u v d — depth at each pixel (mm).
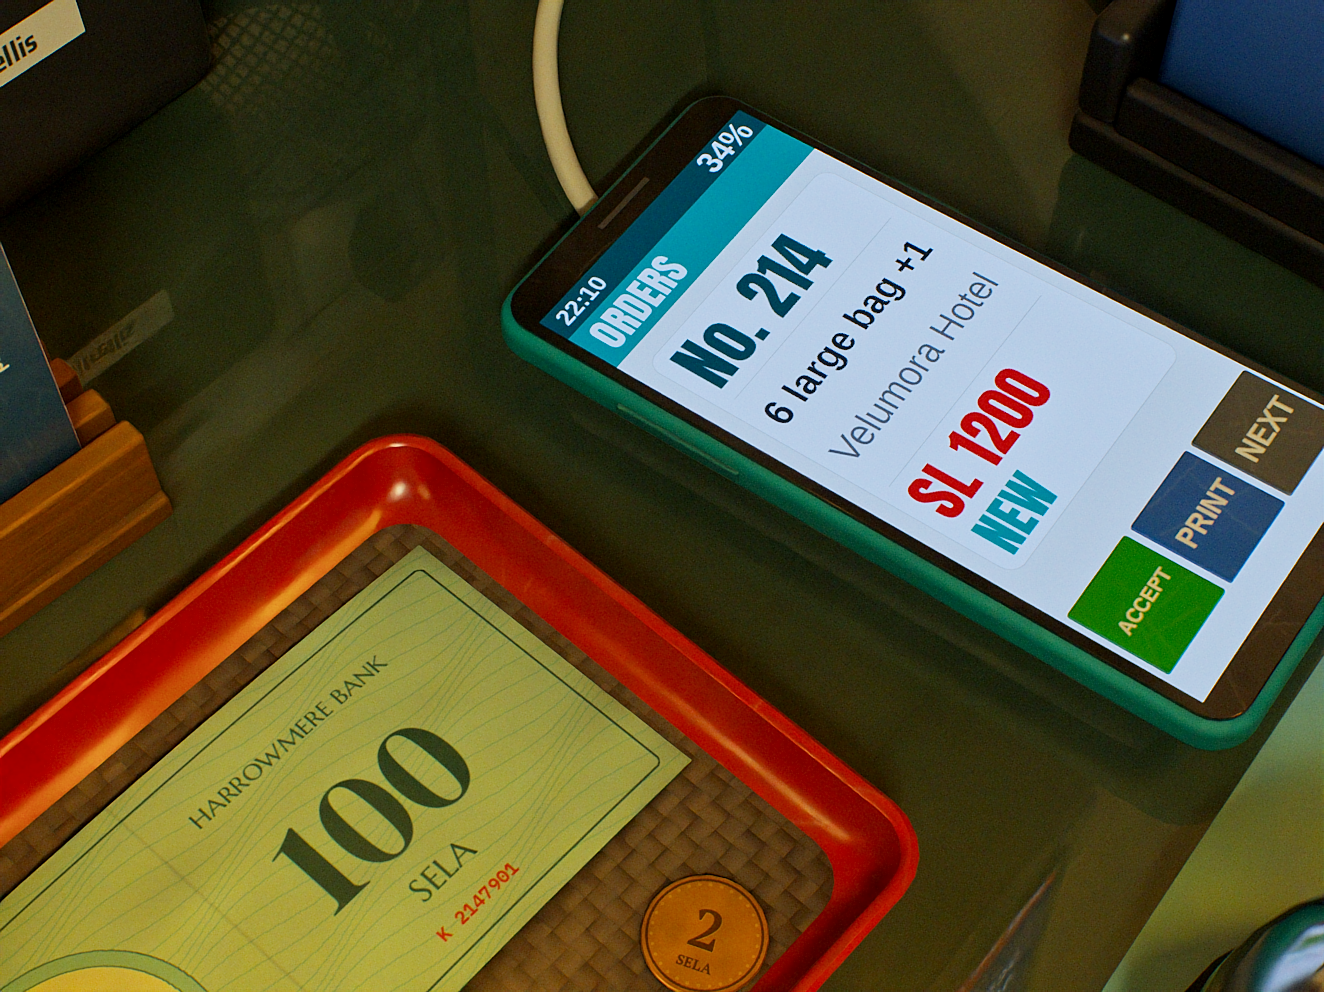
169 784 387
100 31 450
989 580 395
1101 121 463
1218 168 449
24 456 401
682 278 435
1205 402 417
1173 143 453
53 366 419
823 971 359
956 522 402
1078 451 411
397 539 420
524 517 409
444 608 410
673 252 439
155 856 379
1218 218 459
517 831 383
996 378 421
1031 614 392
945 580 397
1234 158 445
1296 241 449
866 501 405
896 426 415
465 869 378
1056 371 421
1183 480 406
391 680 400
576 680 402
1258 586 394
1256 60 435
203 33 475
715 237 441
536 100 485
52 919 374
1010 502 405
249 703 396
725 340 426
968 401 418
